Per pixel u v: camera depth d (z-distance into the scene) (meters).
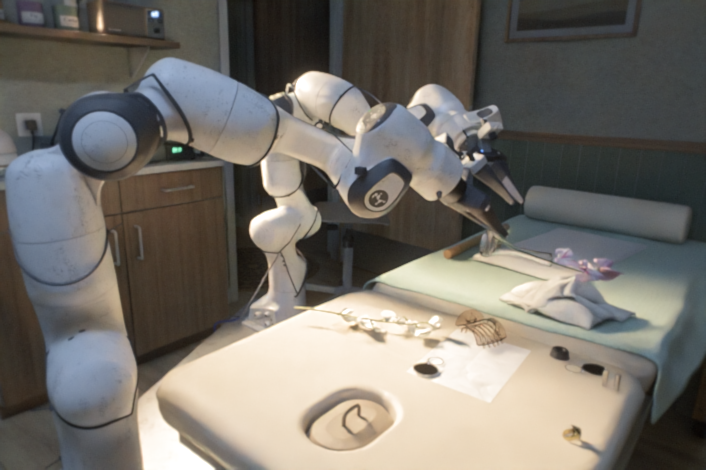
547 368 1.001
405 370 0.982
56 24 1.819
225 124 0.676
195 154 2.164
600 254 1.713
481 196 0.854
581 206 2.039
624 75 2.358
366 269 3.350
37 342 1.755
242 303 2.819
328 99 1.215
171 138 0.680
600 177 2.504
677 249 1.822
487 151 1.026
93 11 1.905
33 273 0.645
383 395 0.909
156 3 2.188
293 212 1.473
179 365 1.360
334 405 0.904
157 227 2.029
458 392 0.913
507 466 0.732
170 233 2.080
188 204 2.120
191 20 2.329
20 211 0.622
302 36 4.323
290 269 1.486
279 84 4.249
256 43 4.011
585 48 2.440
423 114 1.080
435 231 2.924
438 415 0.845
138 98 0.614
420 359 1.024
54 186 0.625
